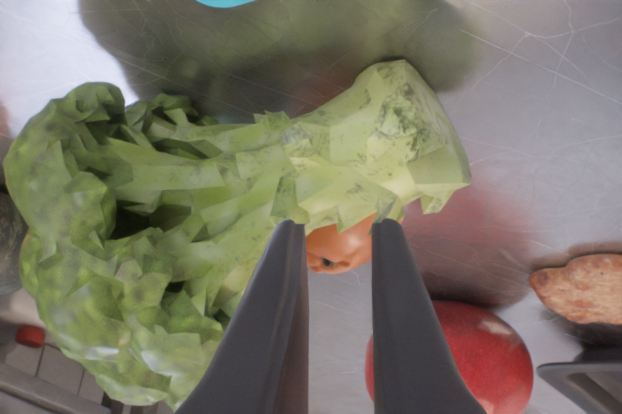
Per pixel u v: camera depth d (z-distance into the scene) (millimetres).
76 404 2265
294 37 432
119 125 453
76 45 463
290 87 465
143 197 431
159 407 3334
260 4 416
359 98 425
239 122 500
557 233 550
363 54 435
